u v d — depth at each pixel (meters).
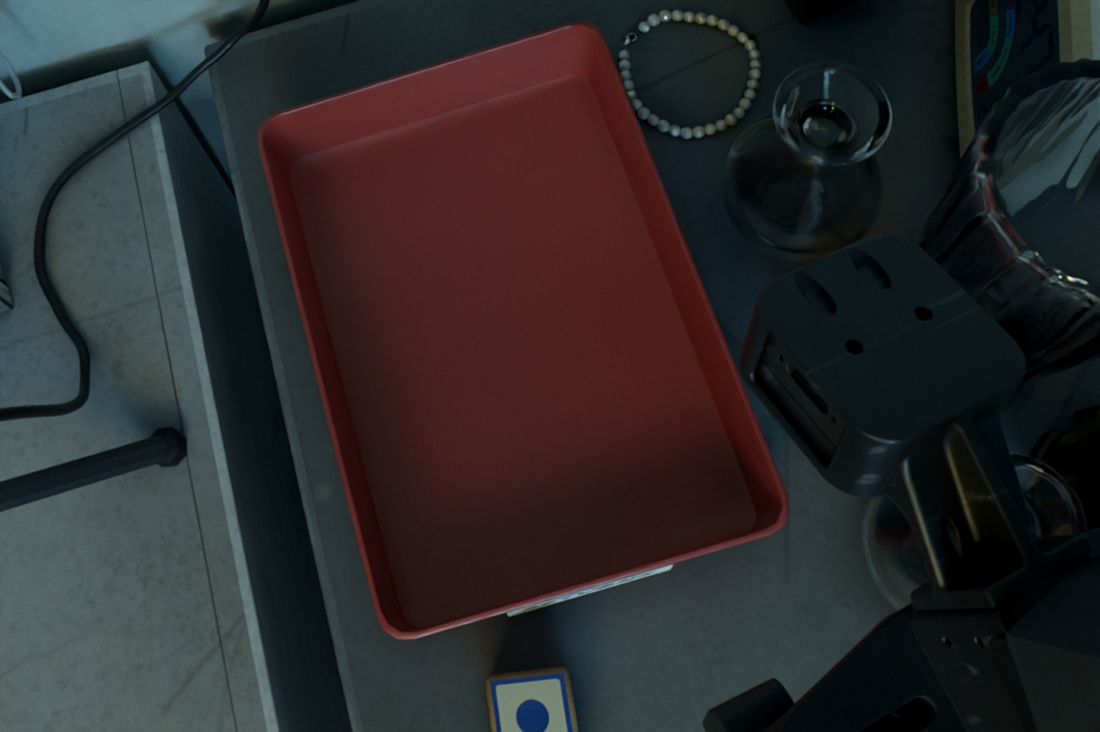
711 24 0.663
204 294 0.678
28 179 0.691
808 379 0.298
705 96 0.651
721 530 0.564
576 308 0.614
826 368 0.293
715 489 0.572
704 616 0.555
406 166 0.657
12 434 0.635
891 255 0.314
